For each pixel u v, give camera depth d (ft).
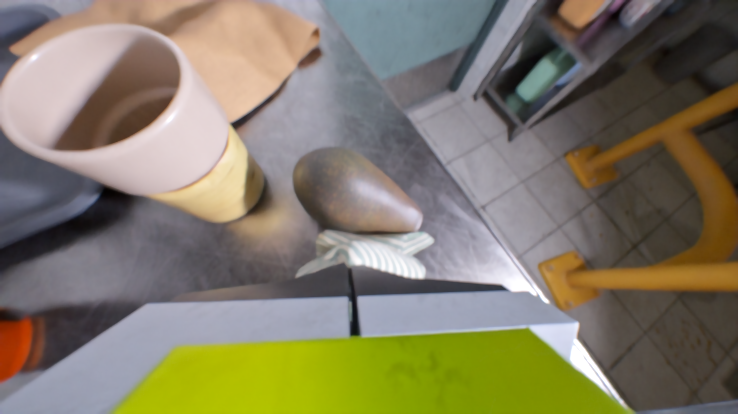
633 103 5.002
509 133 4.471
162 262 0.633
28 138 0.317
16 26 0.781
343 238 0.595
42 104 0.364
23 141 0.304
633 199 4.260
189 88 0.357
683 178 4.506
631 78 5.235
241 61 0.739
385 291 0.174
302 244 0.679
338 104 0.838
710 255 2.567
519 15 3.151
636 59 4.383
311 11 0.968
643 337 3.525
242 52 0.755
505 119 4.566
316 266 0.558
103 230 0.645
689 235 4.132
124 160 0.328
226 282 0.632
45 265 0.607
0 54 0.774
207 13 0.753
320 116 0.817
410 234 0.575
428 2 2.613
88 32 0.369
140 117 0.501
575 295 3.526
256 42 0.821
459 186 0.774
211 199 0.530
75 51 0.377
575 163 4.262
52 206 0.643
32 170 0.668
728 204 2.808
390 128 0.826
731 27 4.753
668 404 3.272
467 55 3.955
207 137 0.410
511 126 4.526
